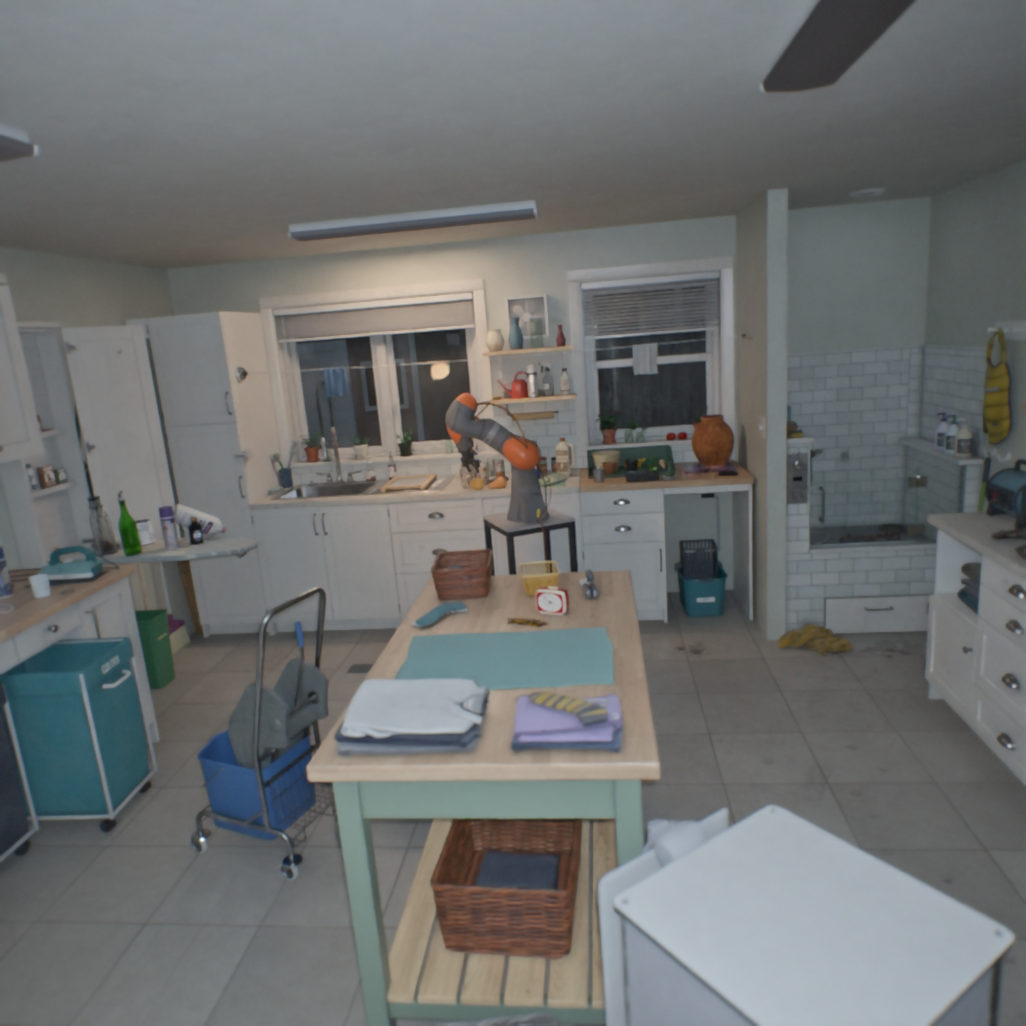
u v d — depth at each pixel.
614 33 1.672
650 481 4.653
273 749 2.736
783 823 1.492
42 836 3.147
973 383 4.230
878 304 4.831
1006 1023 2.007
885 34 1.811
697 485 4.587
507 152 2.683
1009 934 1.191
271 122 2.118
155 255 4.553
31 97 1.779
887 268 4.777
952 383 4.481
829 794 3.015
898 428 4.984
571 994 1.937
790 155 3.117
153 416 4.380
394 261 5.094
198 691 4.404
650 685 4.041
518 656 2.292
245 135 2.223
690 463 5.136
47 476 3.956
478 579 2.817
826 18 1.501
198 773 3.532
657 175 3.316
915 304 4.808
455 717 1.842
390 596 5.004
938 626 3.507
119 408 4.225
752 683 3.975
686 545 5.154
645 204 4.092
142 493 4.365
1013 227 3.773
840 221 4.744
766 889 1.324
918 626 4.420
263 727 2.704
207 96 1.867
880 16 1.505
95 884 2.829
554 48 1.732
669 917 1.279
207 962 2.422
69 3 1.338
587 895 2.271
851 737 3.402
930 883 2.512
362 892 1.897
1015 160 3.647
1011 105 2.584
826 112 2.483
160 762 3.655
